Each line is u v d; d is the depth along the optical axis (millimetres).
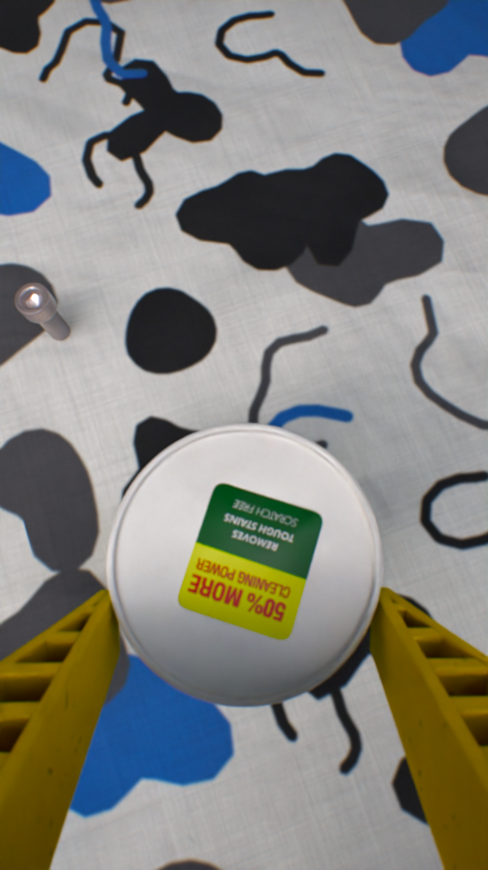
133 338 342
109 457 325
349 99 380
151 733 293
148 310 346
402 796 286
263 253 354
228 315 345
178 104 379
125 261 353
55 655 120
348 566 140
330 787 287
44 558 313
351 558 141
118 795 286
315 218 360
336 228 358
